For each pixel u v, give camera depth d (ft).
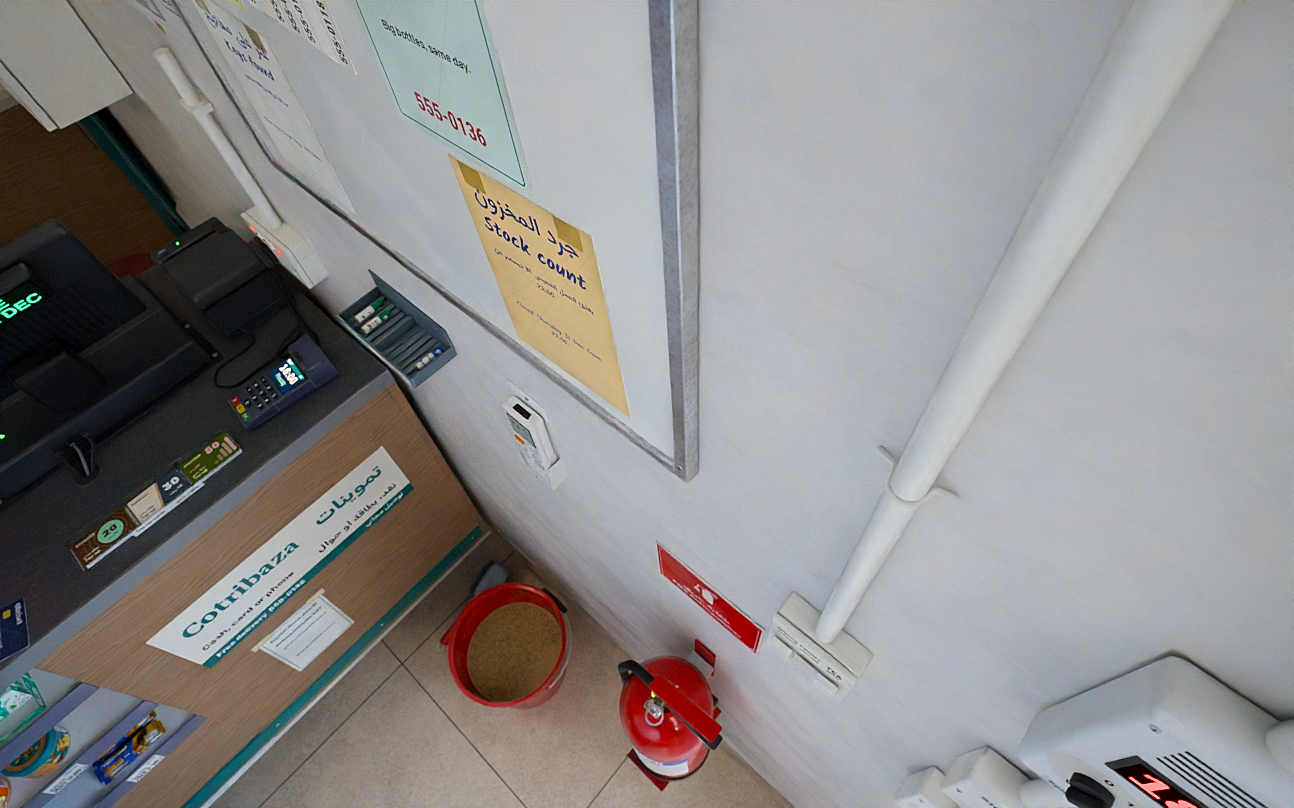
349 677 6.051
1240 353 0.728
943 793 2.237
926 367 1.070
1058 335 0.868
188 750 4.793
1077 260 0.785
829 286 1.101
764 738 4.123
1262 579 0.898
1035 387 0.948
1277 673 0.987
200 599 4.123
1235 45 0.568
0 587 3.589
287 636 4.946
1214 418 0.797
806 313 1.186
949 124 0.783
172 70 3.033
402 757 5.675
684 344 1.451
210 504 3.808
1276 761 1.002
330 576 4.966
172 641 4.127
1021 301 0.786
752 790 5.429
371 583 5.408
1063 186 0.666
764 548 2.059
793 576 2.046
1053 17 0.644
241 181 3.523
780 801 5.277
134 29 3.267
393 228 2.370
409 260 2.492
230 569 4.184
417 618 6.315
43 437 3.853
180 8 2.355
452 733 5.760
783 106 0.928
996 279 0.801
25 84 3.979
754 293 1.252
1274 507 0.819
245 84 2.436
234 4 2.000
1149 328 0.779
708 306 1.388
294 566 4.611
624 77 1.048
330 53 1.751
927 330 1.017
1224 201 0.647
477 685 5.487
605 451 2.519
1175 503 0.914
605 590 4.567
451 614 6.325
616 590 4.279
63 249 3.479
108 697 4.264
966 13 0.694
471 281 2.170
